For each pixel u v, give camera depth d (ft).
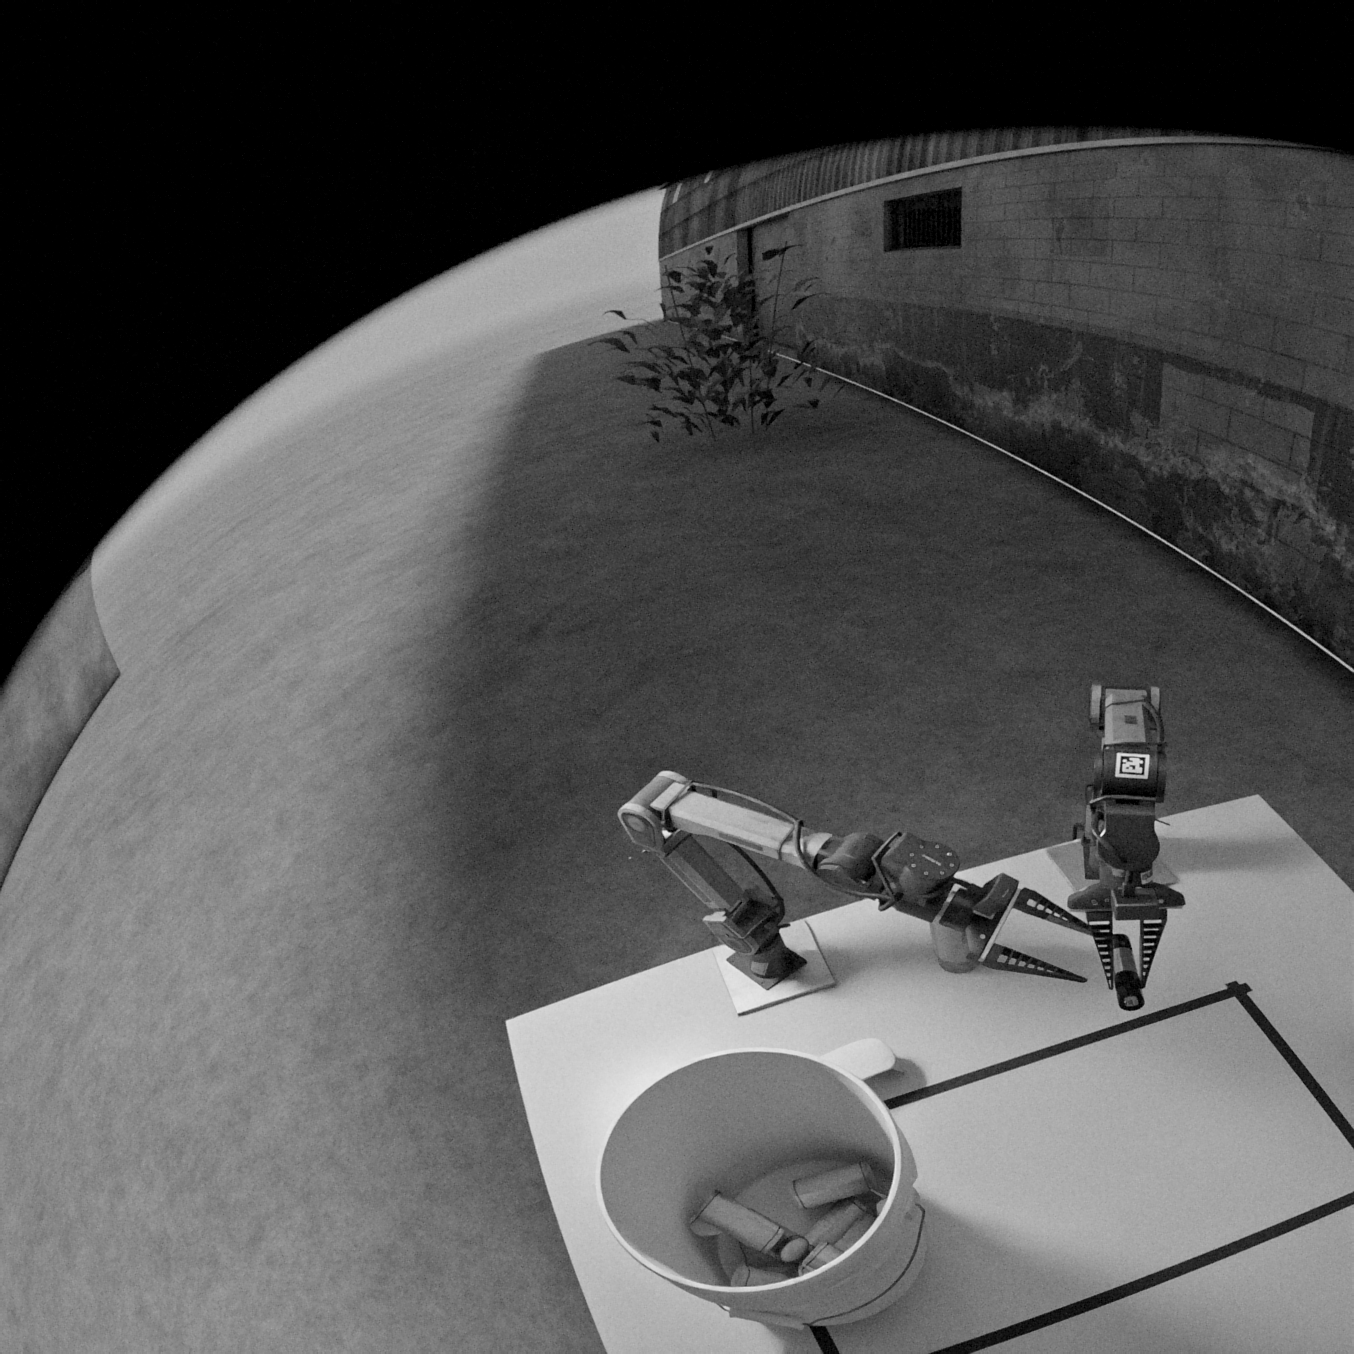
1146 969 3.637
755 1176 4.101
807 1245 3.811
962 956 4.574
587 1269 3.889
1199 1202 4.140
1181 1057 4.516
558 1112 4.298
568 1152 4.189
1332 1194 4.162
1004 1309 3.874
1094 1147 4.271
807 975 4.689
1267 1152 4.268
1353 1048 4.557
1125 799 3.330
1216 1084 4.444
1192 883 5.074
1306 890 5.070
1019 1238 4.042
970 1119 4.332
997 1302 3.890
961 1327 3.828
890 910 4.949
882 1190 4.122
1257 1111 4.374
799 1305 3.009
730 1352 3.727
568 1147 4.202
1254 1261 3.998
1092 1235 4.055
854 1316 3.707
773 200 13.181
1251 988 4.726
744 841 3.490
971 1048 4.524
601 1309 3.793
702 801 3.501
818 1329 3.801
